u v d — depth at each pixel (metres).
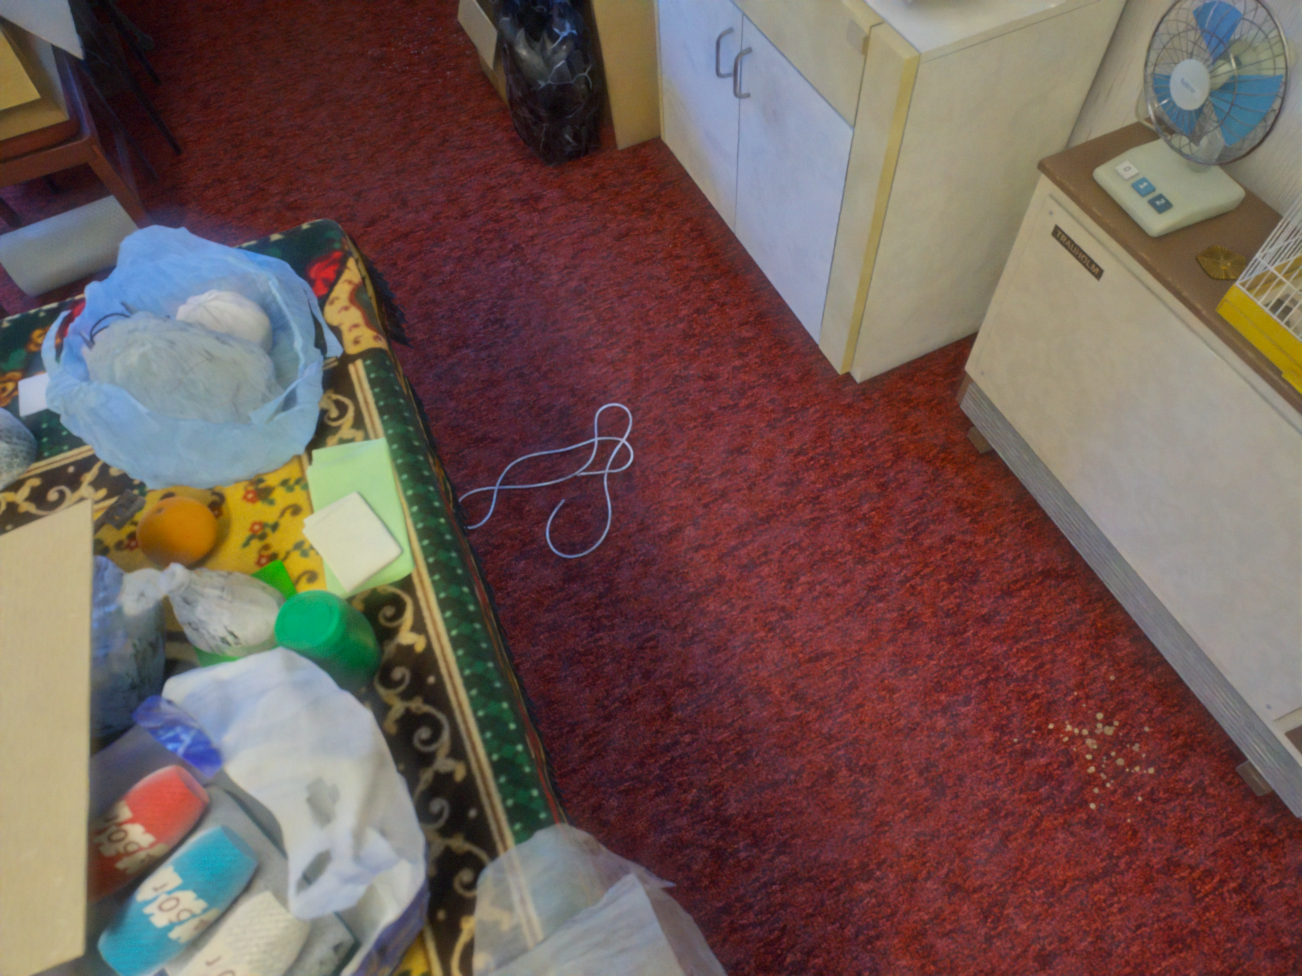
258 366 0.993
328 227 1.158
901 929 1.382
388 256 2.176
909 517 1.756
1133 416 1.376
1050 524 1.738
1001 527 1.738
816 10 1.389
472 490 1.823
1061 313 1.433
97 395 0.817
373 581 0.891
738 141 1.852
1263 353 1.123
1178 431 1.303
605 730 1.560
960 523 1.746
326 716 0.655
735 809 1.484
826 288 1.751
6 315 2.002
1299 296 1.166
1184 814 1.455
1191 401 1.257
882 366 1.919
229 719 0.665
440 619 0.867
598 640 1.646
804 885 1.420
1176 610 1.474
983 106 1.392
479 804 0.780
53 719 0.667
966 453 1.828
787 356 1.974
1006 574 1.686
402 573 0.894
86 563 0.730
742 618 1.659
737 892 1.418
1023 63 1.355
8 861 0.622
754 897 1.413
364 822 0.606
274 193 2.310
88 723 0.661
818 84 1.472
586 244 2.174
